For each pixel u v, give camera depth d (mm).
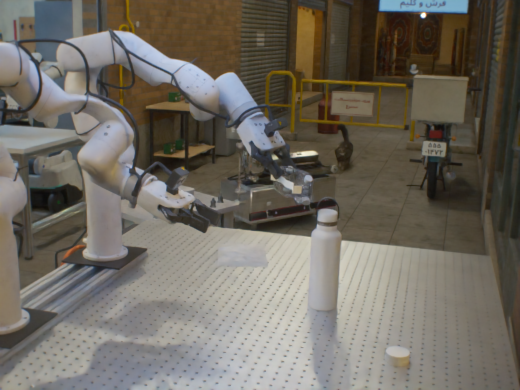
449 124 5750
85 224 5096
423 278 1845
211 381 1271
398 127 9133
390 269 1910
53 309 1514
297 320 1554
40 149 4361
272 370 1319
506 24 5036
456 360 1378
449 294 1734
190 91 1608
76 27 5960
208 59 8569
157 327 1496
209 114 1682
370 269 1906
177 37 7579
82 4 5890
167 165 7587
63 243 4748
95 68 1742
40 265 4295
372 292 1736
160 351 1384
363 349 1418
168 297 1667
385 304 1660
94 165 1365
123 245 1946
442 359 1381
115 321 1520
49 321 1478
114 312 1568
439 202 6229
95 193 1775
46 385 1236
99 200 1779
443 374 1319
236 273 1846
